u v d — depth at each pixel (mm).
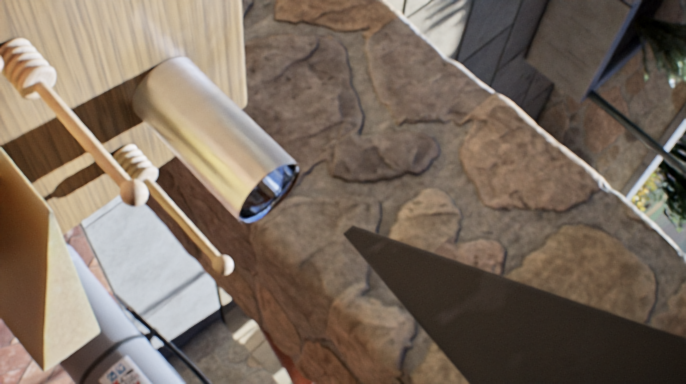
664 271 874
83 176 508
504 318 70
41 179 477
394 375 806
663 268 876
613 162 4819
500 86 3972
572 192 907
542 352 65
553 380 63
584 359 62
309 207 876
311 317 895
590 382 61
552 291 843
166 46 478
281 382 5022
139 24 445
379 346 800
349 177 898
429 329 74
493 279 74
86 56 431
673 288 862
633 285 854
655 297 852
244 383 3168
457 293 76
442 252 855
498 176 912
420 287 79
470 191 906
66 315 431
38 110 432
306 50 983
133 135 518
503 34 3448
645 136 3669
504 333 69
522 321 69
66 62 422
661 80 4131
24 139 440
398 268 83
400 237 862
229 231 943
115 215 2129
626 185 4816
